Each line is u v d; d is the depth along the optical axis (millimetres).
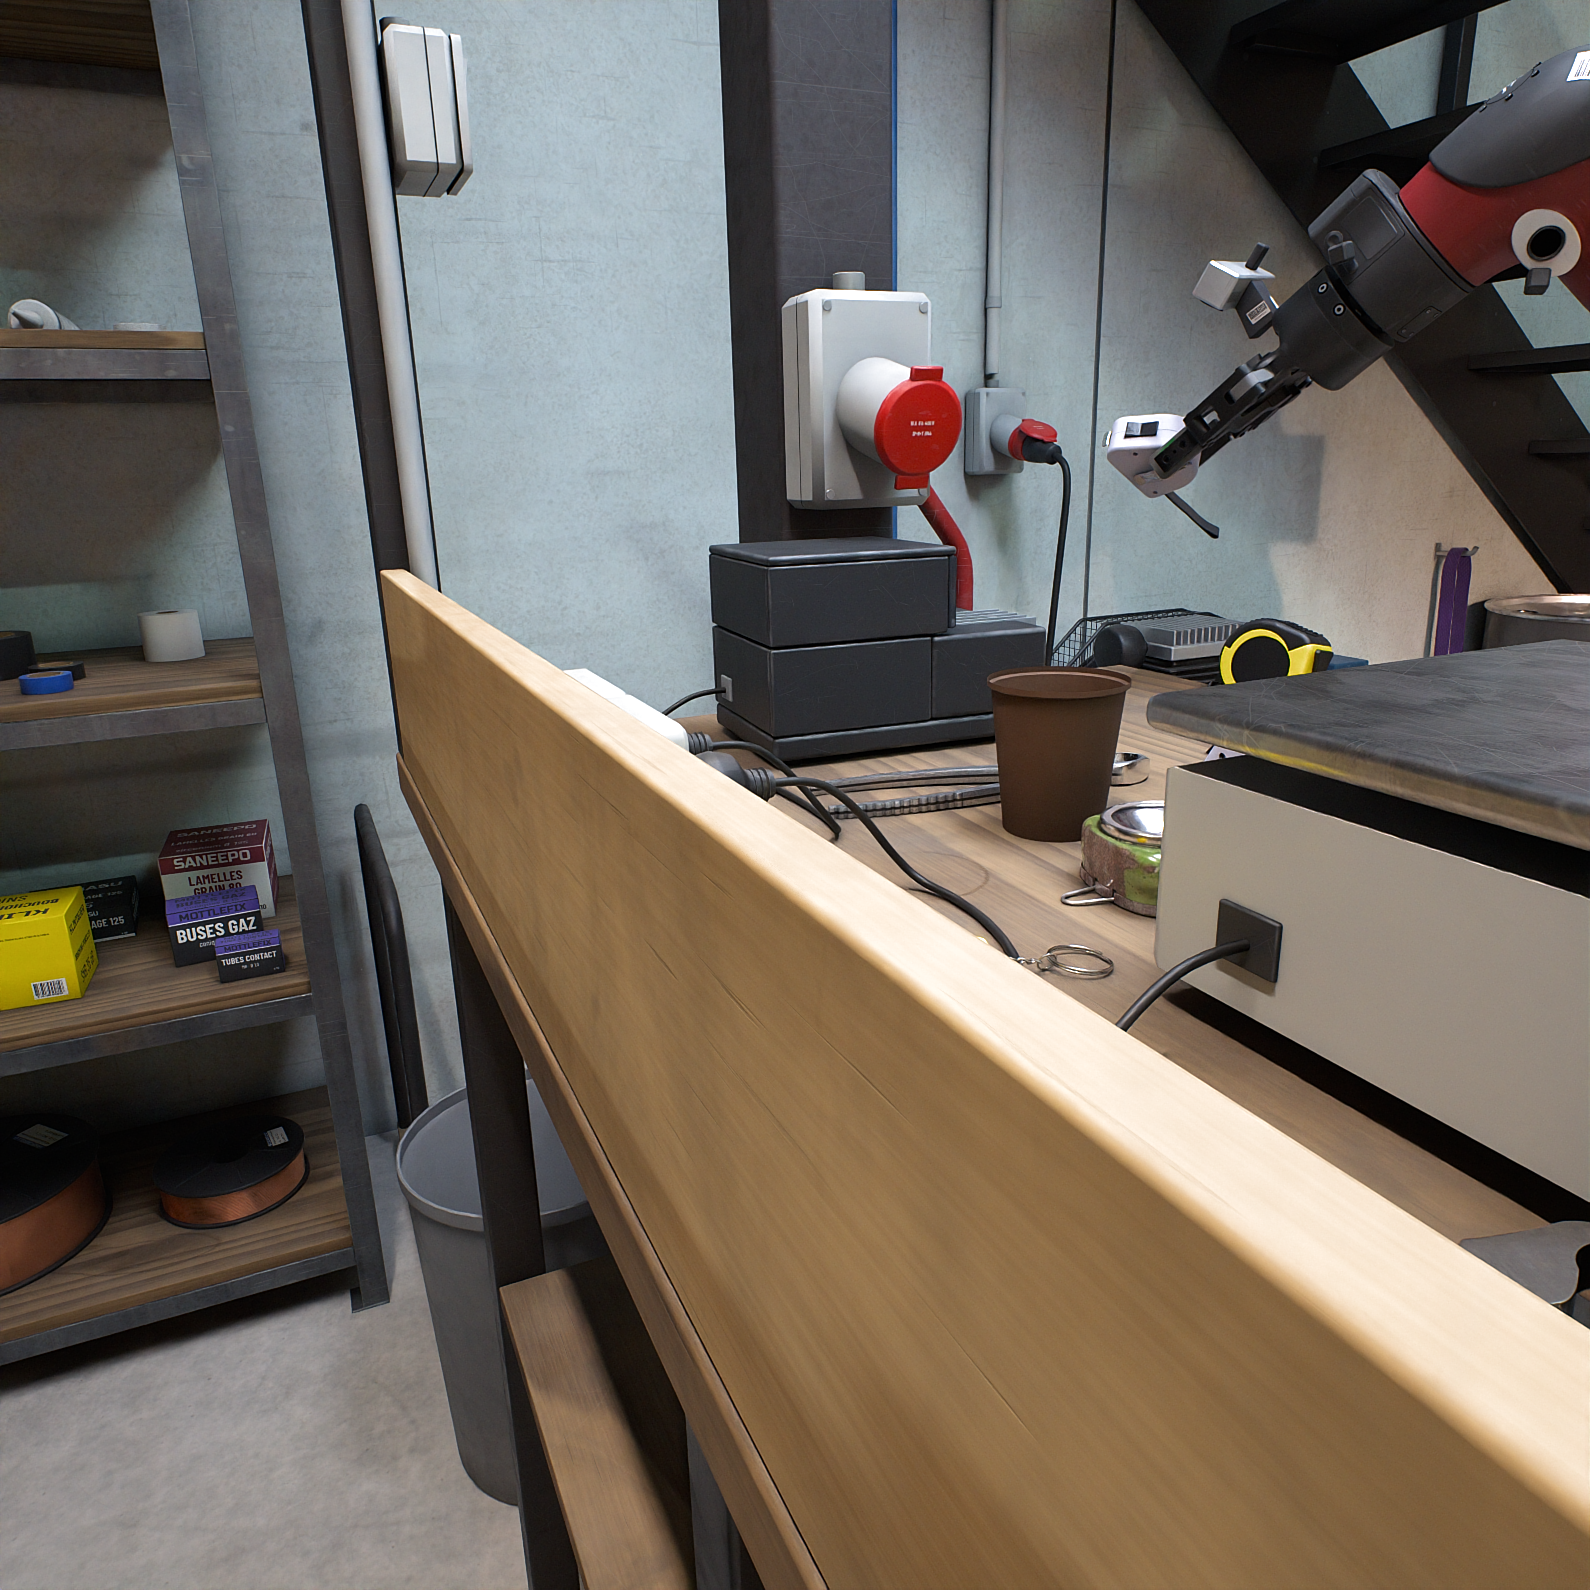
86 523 1591
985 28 1939
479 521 1805
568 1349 822
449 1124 1347
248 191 1571
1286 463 2452
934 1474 152
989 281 2040
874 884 170
